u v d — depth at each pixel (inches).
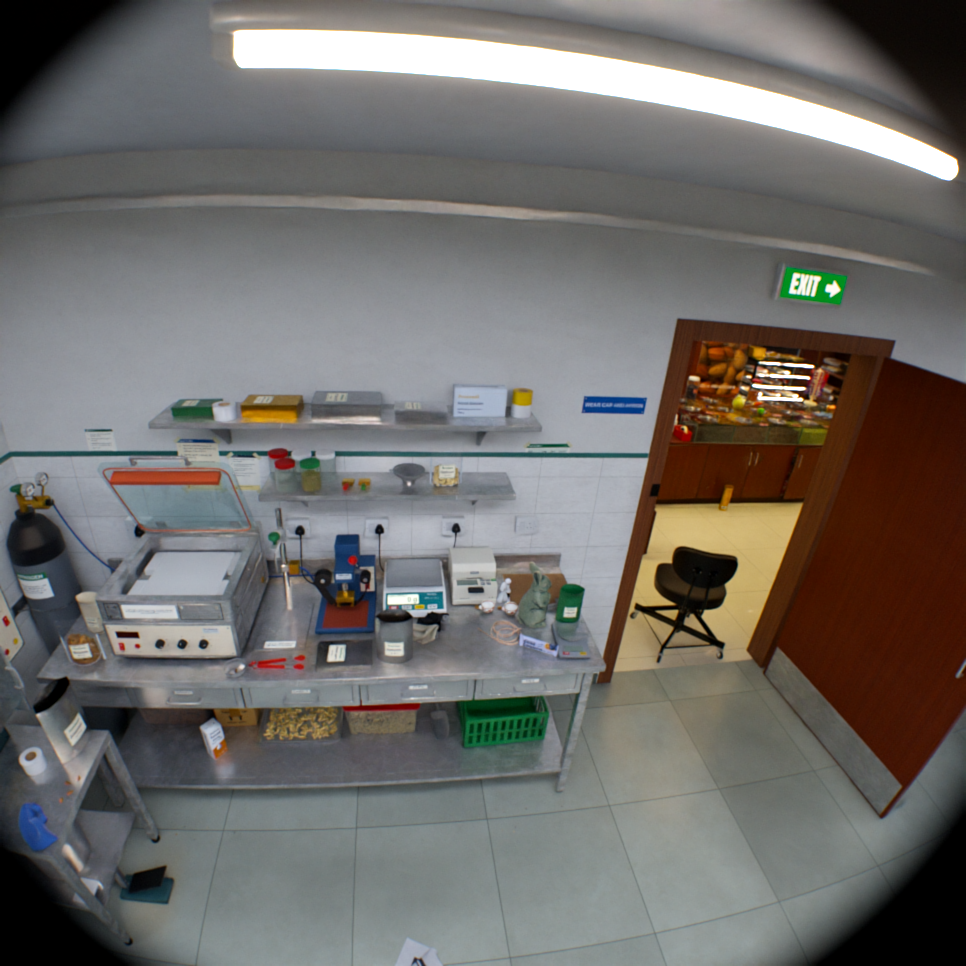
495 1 21.71
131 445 84.09
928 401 82.95
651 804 94.29
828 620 106.25
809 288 84.90
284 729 96.10
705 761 103.22
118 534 90.54
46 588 81.06
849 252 83.59
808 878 79.43
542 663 80.07
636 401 92.06
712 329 87.54
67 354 76.26
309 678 74.43
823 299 86.06
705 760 103.44
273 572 96.47
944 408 79.95
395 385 85.55
